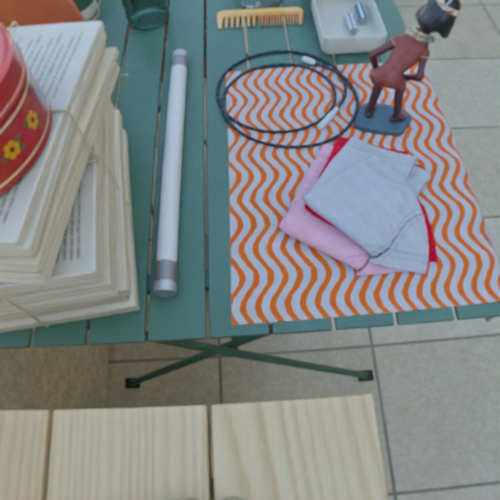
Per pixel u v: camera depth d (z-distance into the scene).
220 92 0.677
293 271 0.532
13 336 0.513
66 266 0.416
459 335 1.207
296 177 0.594
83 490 0.317
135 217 0.580
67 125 0.404
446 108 1.593
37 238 0.356
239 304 0.516
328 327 0.499
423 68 0.533
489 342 1.192
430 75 1.678
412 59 0.526
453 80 1.661
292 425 0.333
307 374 1.184
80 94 0.424
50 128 0.380
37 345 0.506
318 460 0.320
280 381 1.180
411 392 1.146
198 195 0.590
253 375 1.191
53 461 0.328
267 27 0.749
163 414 0.342
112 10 0.803
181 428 0.336
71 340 0.507
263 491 0.312
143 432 0.336
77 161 0.422
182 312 0.516
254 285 0.526
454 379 1.153
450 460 1.061
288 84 0.677
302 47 0.718
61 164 0.393
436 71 1.688
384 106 0.635
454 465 1.055
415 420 1.112
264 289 0.523
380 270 0.519
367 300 0.510
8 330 0.510
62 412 0.345
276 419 0.336
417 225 0.536
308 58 0.693
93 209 0.445
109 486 0.318
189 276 0.537
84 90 0.431
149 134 0.645
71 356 0.992
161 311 0.518
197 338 0.502
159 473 0.321
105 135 0.536
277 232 0.557
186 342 0.764
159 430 0.336
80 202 0.449
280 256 0.541
